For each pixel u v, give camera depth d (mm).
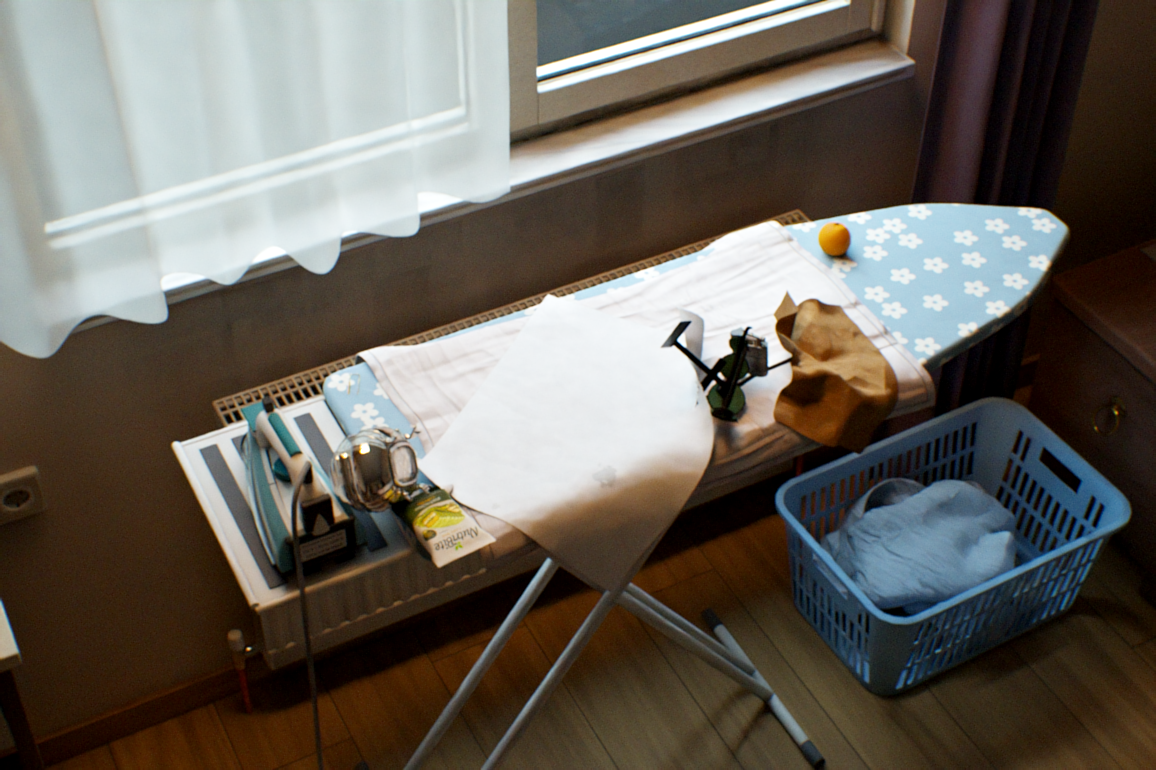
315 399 2388
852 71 2885
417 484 2196
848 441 2370
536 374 2398
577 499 2213
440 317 2793
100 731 2990
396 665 3138
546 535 2198
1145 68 3245
